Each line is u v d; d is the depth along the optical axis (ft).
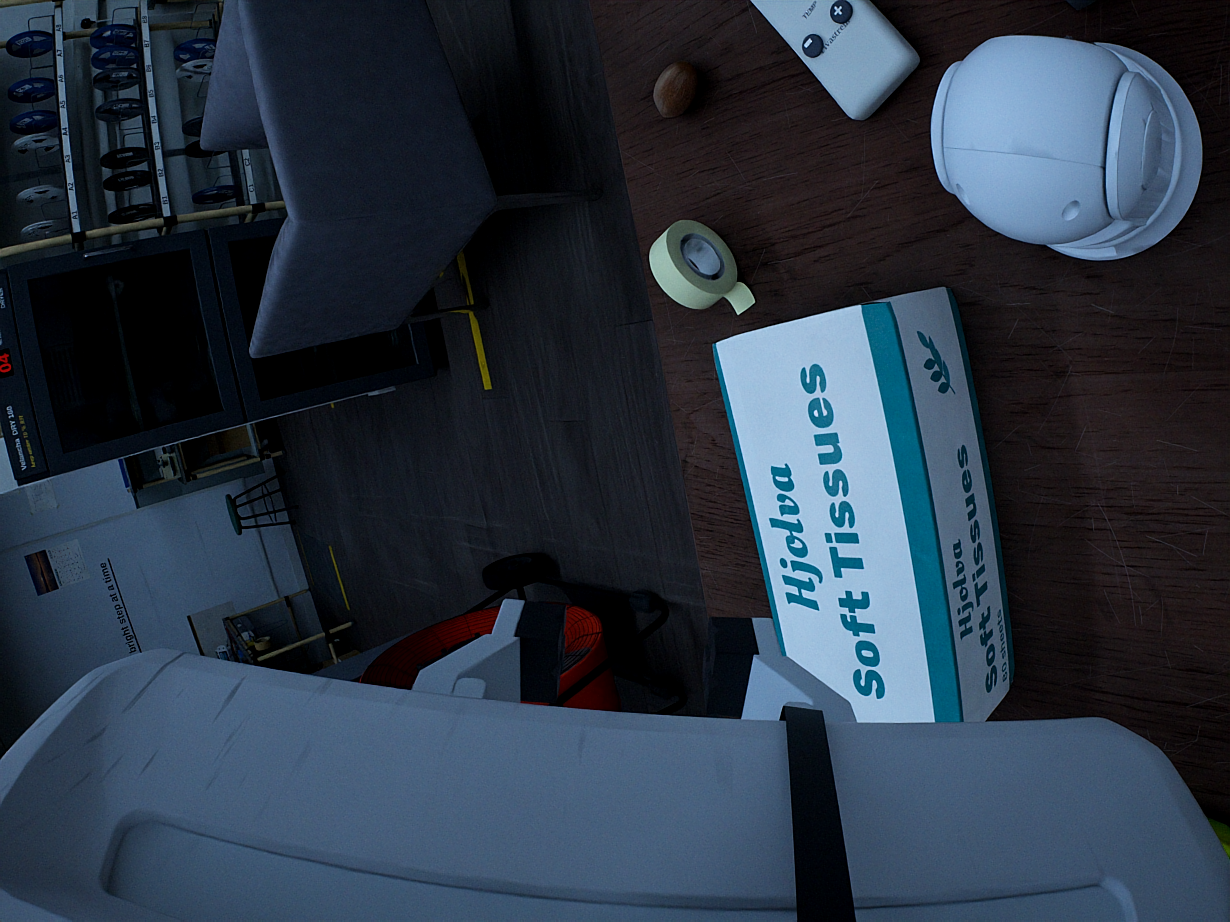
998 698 1.171
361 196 4.121
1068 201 0.668
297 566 17.619
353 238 4.299
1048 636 1.157
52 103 6.447
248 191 7.173
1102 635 1.075
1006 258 1.061
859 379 1.080
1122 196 0.651
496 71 5.954
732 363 1.273
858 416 1.099
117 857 0.252
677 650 6.150
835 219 1.288
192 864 0.260
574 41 5.108
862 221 1.246
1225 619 0.900
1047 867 0.278
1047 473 1.099
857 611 1.195
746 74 1.336
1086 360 1.003
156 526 15.376
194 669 0.372
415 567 10.697
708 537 1.796
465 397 7.919
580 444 6.443
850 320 1.064
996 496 1.183
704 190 1.508
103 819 0.261
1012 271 1.060
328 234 4.123
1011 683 1.221
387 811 0.301
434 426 8.764
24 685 13.151
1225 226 0.786
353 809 0.299
